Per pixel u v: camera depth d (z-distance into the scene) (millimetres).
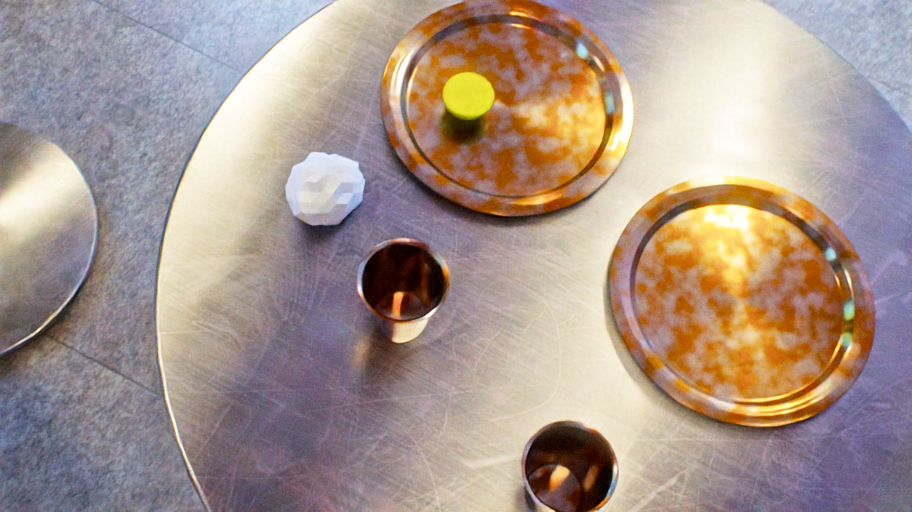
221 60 2211
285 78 1034
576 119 1039
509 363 939
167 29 2230
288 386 916
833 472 922
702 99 1060
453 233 984
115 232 2046
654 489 905
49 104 2142
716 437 927
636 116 1047
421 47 1050
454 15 1064
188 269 951
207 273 951
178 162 2113
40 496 1847
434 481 894
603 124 1039
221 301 942
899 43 2355
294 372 921
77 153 2105
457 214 991
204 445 892
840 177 1037
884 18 2379
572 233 993
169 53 2208
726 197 1012
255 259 959
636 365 947
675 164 1029
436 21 1058
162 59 2202
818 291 987
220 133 1006
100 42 2206
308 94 1029
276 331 935
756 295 981
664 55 1077
